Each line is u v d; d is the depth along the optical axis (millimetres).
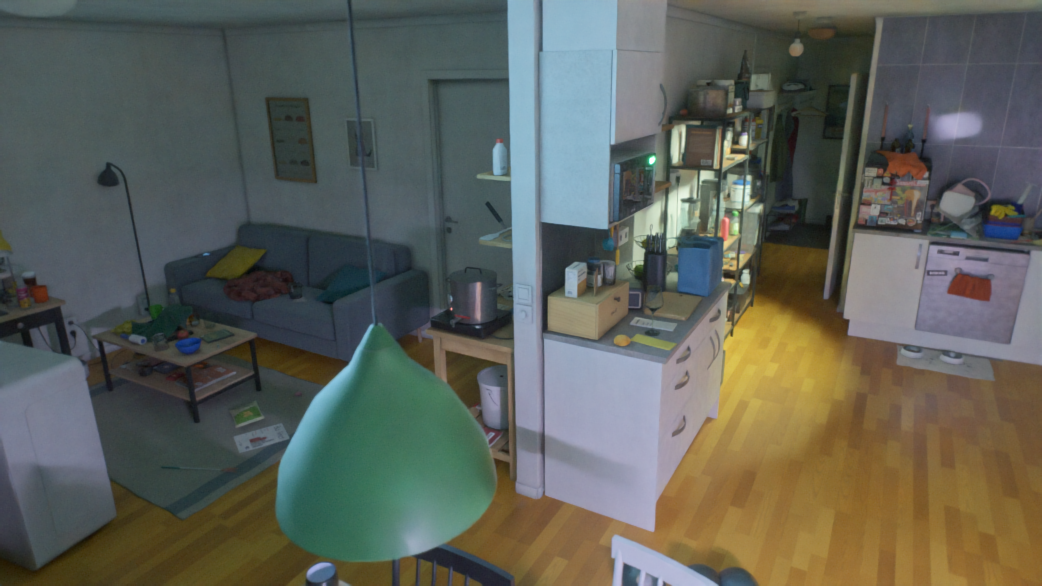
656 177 4284
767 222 8371
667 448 3086
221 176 5779
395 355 947
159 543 3032
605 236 3624
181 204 5489
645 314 3305
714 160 4247
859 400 4259
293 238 5398
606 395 3002
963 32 4853
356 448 882
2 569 2883
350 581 2793
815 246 7930
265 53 5429
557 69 2708
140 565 2897
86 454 2986
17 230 4482
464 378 4626
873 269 5024
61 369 2855
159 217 5339
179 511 3241
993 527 3075
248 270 5724
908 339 5089
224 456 3708
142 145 5142
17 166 4432
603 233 3592
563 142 2780
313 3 3661
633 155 2970
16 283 4259
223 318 5153
